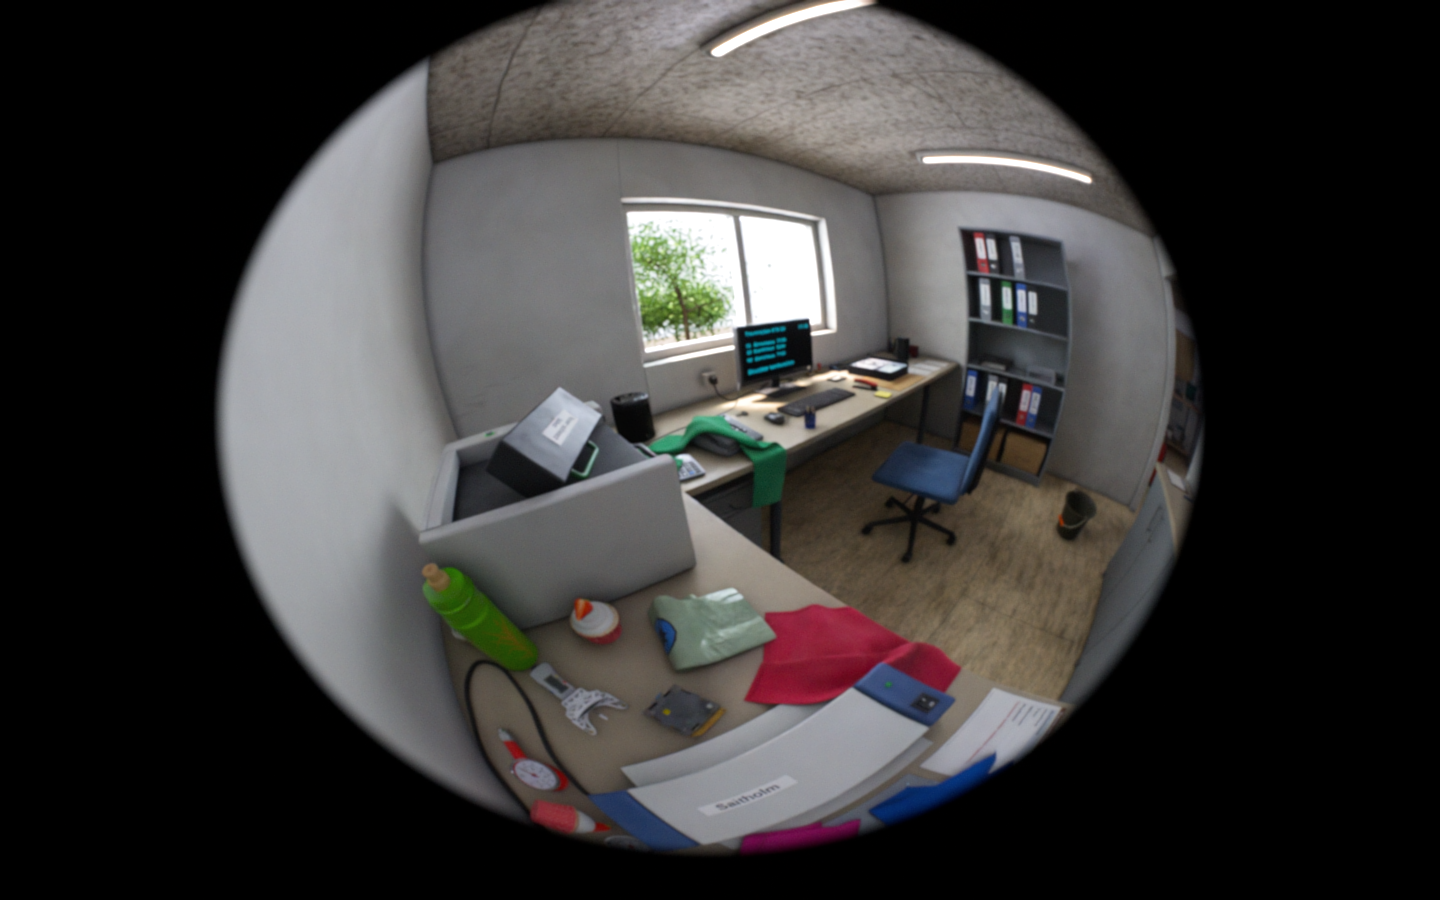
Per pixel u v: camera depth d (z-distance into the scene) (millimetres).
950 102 363
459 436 1150
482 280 1026
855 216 2048
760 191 1564
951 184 1370
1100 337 926
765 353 1665
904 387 1678
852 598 1208
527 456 354
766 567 477
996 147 552
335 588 111
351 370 317
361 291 337
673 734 203
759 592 428
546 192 1017
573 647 333
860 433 2772
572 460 413
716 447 1179
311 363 177
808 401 1551
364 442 337
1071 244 830
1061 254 957
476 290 1026
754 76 554
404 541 365
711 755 160
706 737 198
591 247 1231
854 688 202
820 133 1063
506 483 362
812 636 318
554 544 349
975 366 1806
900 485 1299
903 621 1003
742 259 1749
